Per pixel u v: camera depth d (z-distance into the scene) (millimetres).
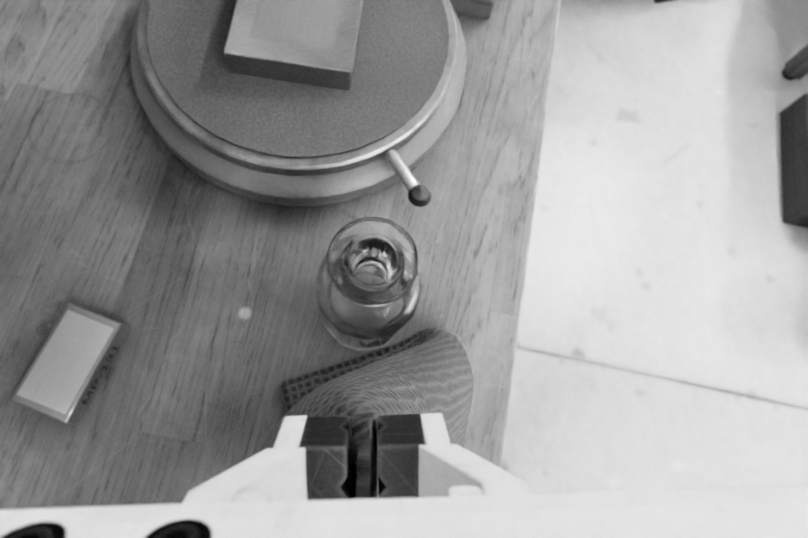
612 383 1313
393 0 466
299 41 414
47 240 425
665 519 76
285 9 421
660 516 77
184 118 415
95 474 381
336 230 453
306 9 423
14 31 475
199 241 438
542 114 509
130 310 416
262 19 416
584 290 1376
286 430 120
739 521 76
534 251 1393
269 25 415
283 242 445
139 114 465
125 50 482
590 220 1436
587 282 1383
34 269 417
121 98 468
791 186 1495
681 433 1295
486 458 413
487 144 493
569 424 1273
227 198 451
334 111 428
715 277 1427
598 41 1616
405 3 467
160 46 428
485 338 440
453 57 458
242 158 412
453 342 390
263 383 411
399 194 469
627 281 1396
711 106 1591
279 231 448
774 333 1398
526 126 504
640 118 1550
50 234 427
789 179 1509
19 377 394
